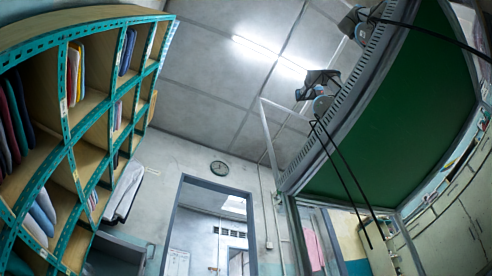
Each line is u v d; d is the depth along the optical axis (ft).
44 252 1.067
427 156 2.208
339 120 1.669
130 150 4.689
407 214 4.387
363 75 1.404
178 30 6.344
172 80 7.519
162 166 7.309
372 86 1.430
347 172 2.228
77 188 2.045
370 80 1.425
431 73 1.401
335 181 2.314
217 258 10.677
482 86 2.188
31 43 0.623
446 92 1.520
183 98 8.023
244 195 8.309
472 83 1.356
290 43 6.794
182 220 11.818
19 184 0.906
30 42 0.607
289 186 2.243
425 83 1.484
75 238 2.535
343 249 7.638
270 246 6.365
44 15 1.067
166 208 5.981
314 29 6.426
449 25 0.990
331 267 6.415
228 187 8.048
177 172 7.447
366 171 2.250
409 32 1.184
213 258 10.567
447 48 1.172
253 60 7.194
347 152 2.026
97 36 2.054
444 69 1.340
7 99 0.637
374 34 1.278
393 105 1.669
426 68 1.376
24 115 0.882
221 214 13.121
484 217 1.109
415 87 1.526
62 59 1.098
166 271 8.565
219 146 9.583
